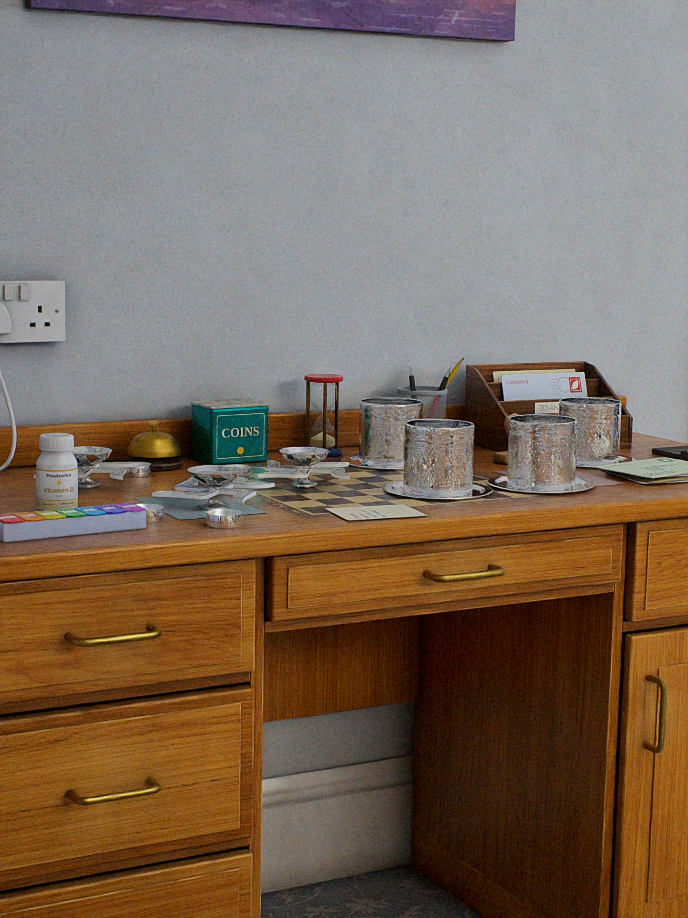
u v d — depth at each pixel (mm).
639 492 2336
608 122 2874
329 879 2811
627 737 2347
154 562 1944
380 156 2675
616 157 2893
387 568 2113
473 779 2678
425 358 2772
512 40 2730
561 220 2859
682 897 2442
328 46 2603
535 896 2539
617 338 2953
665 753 2381
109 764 1972
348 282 2682
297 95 2591
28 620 1897
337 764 2810
